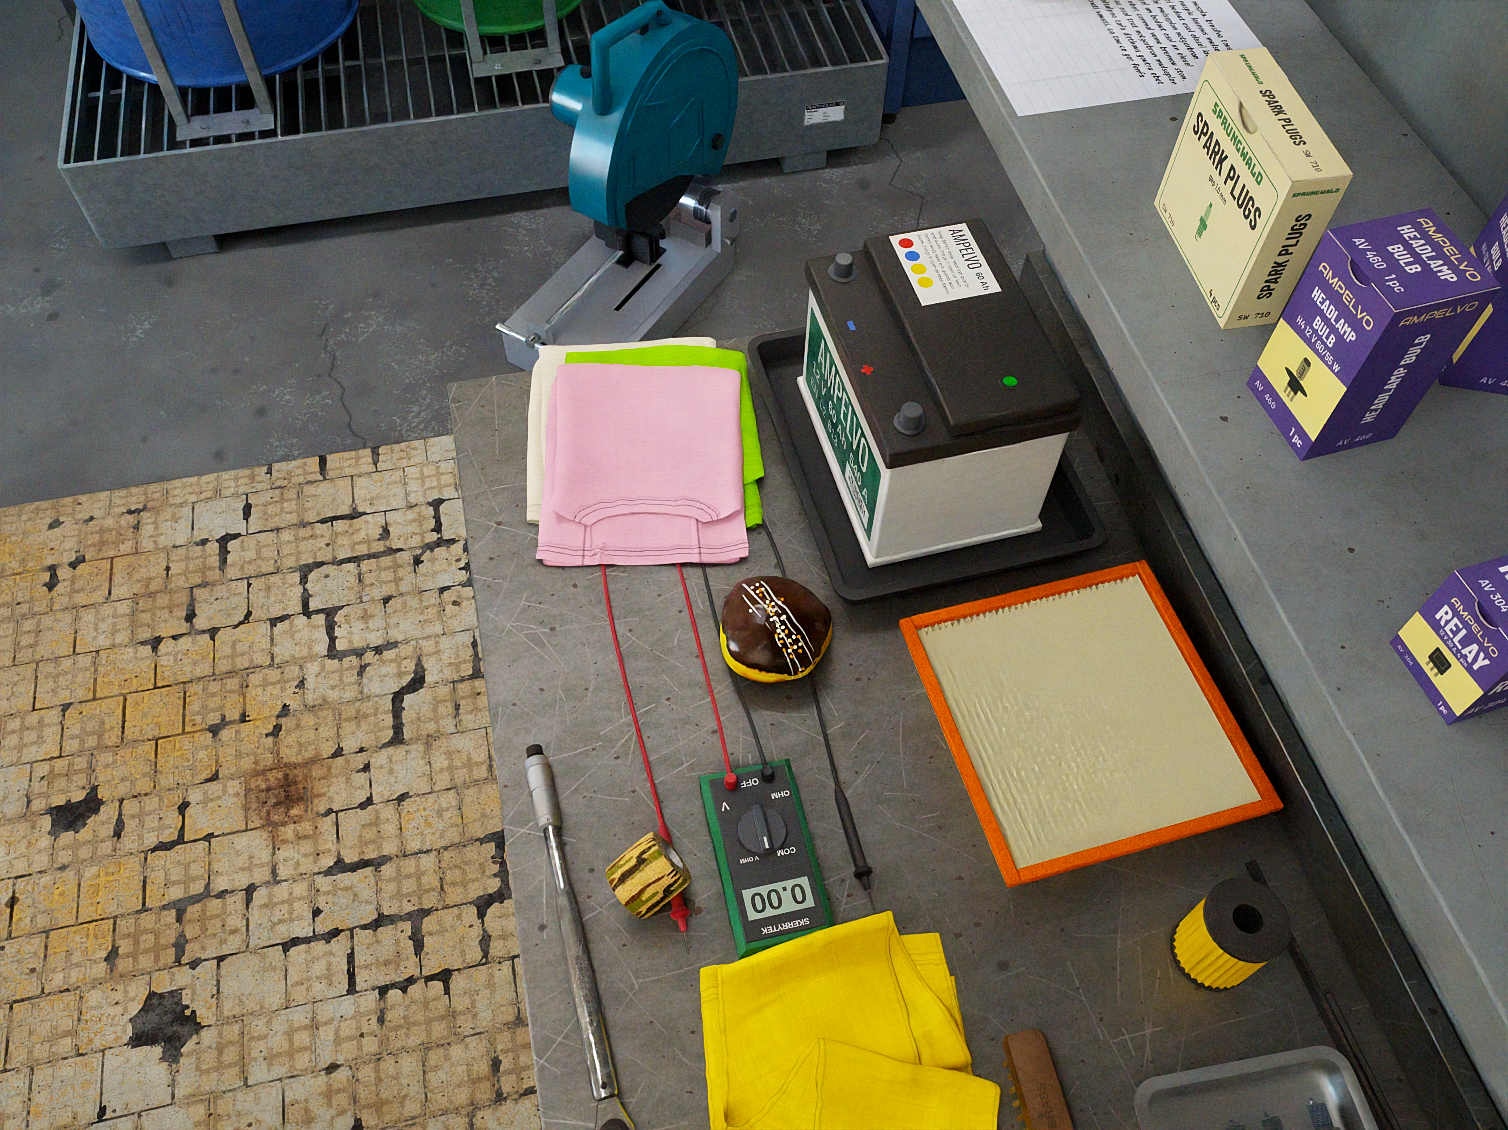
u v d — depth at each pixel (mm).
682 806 1015
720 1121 875
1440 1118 872
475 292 2582
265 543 2218
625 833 1002
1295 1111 890
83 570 2180
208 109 2796
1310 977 939
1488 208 706
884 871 987
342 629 2121
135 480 2293
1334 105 743
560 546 1151
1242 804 994
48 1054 1728
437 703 2045
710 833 995
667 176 2269
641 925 960
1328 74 760
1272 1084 900
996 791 998
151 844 1901
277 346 2488
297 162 2481
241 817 1928
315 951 1814
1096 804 990
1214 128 616
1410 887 485
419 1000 1777
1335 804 965
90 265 2610
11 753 1983
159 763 1977
